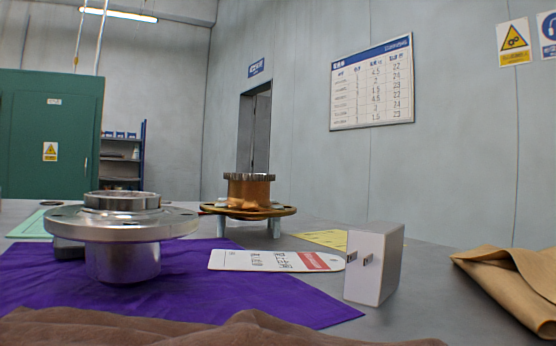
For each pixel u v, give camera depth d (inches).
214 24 241.03
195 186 246.30
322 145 117.85
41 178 91.76
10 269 8.97
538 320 5.98
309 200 123.64
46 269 9.62
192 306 8.41
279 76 147.35
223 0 227.19
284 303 9.05
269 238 18.27
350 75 104.80
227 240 17.04
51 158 93.35
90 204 8.59
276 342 3.32
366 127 98.51
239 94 188.08
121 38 213.25
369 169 96.96
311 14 125.88
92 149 101.05
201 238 17.27
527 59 55.04
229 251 14.41
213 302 8.82
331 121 113.18
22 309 5.98
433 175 76.84
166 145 234.14
